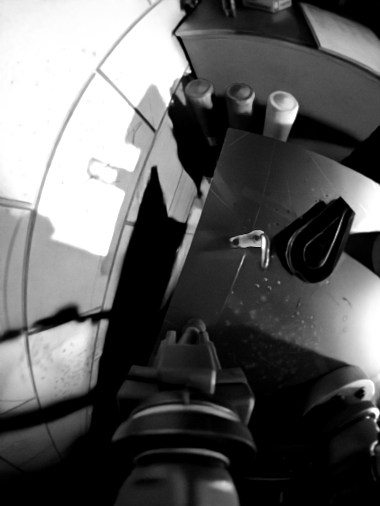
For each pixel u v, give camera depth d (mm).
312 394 153
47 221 200
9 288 161
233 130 242
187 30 214
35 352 208
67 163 200
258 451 175
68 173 207
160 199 476
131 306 520
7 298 158
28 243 185
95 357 399
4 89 83
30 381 191
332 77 185
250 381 212
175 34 242
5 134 110
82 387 363
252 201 231
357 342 156
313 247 200
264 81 305
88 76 167
